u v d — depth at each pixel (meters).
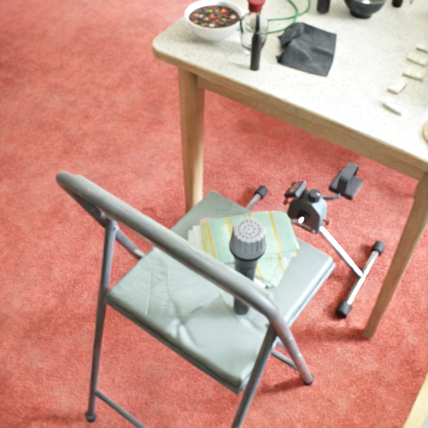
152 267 1.229
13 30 2.670
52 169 2.068
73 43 2.588
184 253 0.828
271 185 2.032
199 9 1.298
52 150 2.131
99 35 2.630
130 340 1.639
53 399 1.515
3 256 1.817
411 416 1.492
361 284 1.745
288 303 1.178
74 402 1.512
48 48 2.564
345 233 1.901
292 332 1.664
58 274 1.778
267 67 1.233
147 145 2.152
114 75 2.429
